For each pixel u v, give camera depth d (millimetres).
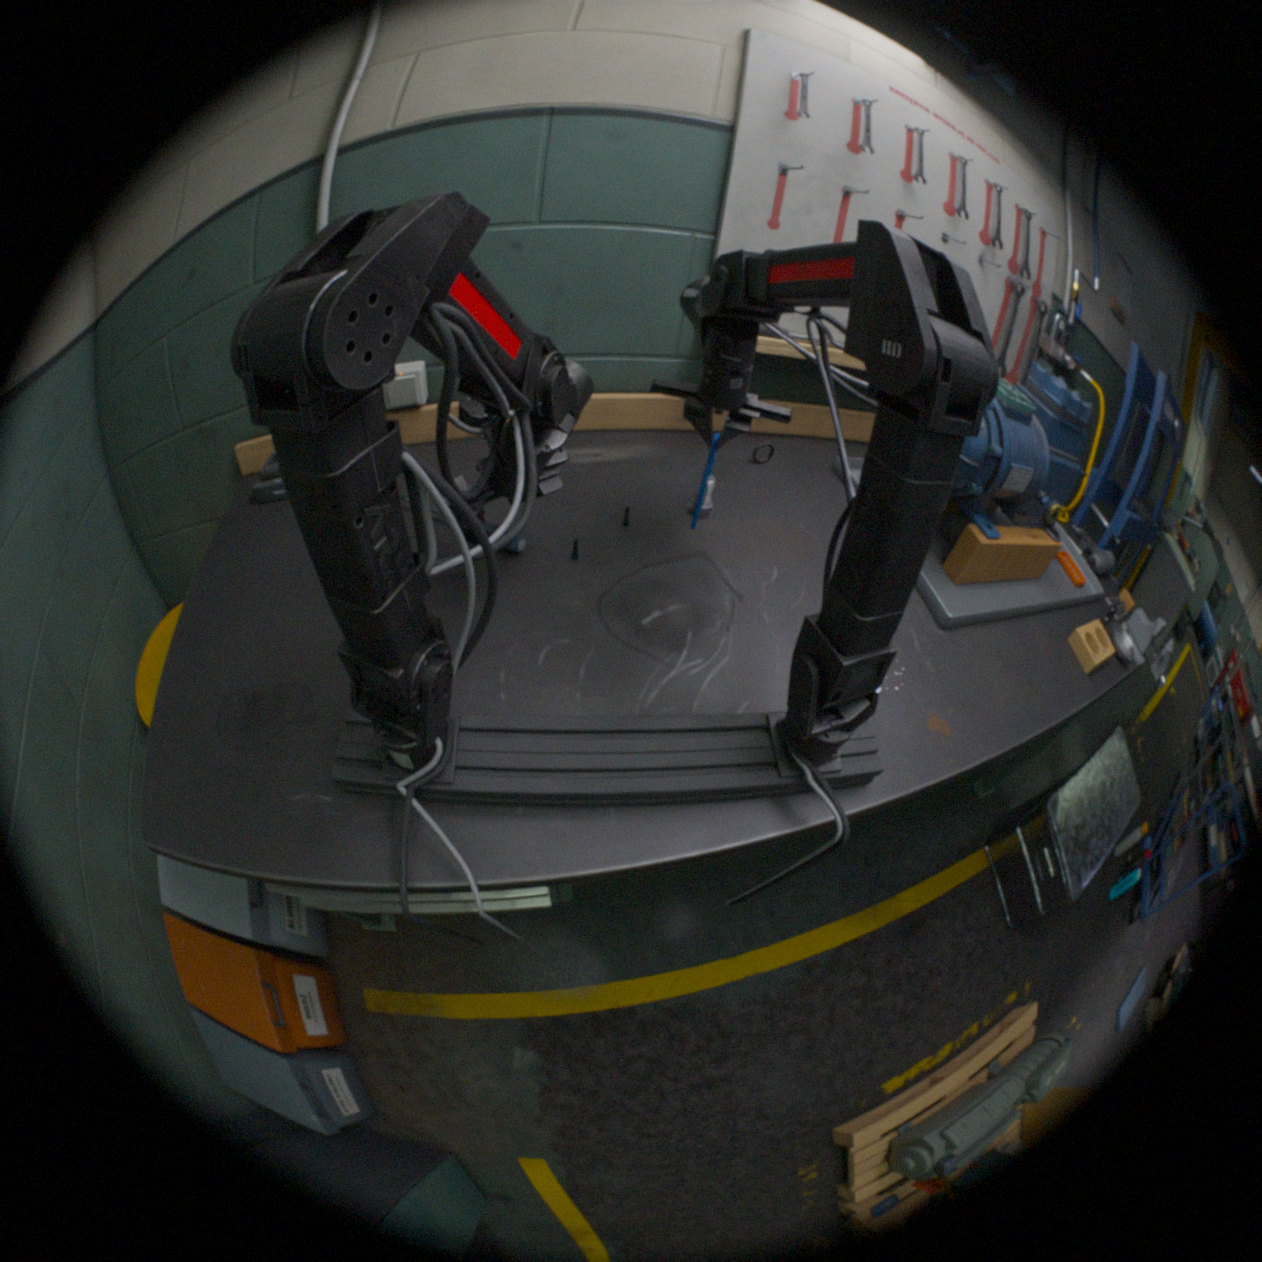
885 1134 511
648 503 769
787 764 464
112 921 234
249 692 487
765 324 477
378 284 158
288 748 455
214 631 532
